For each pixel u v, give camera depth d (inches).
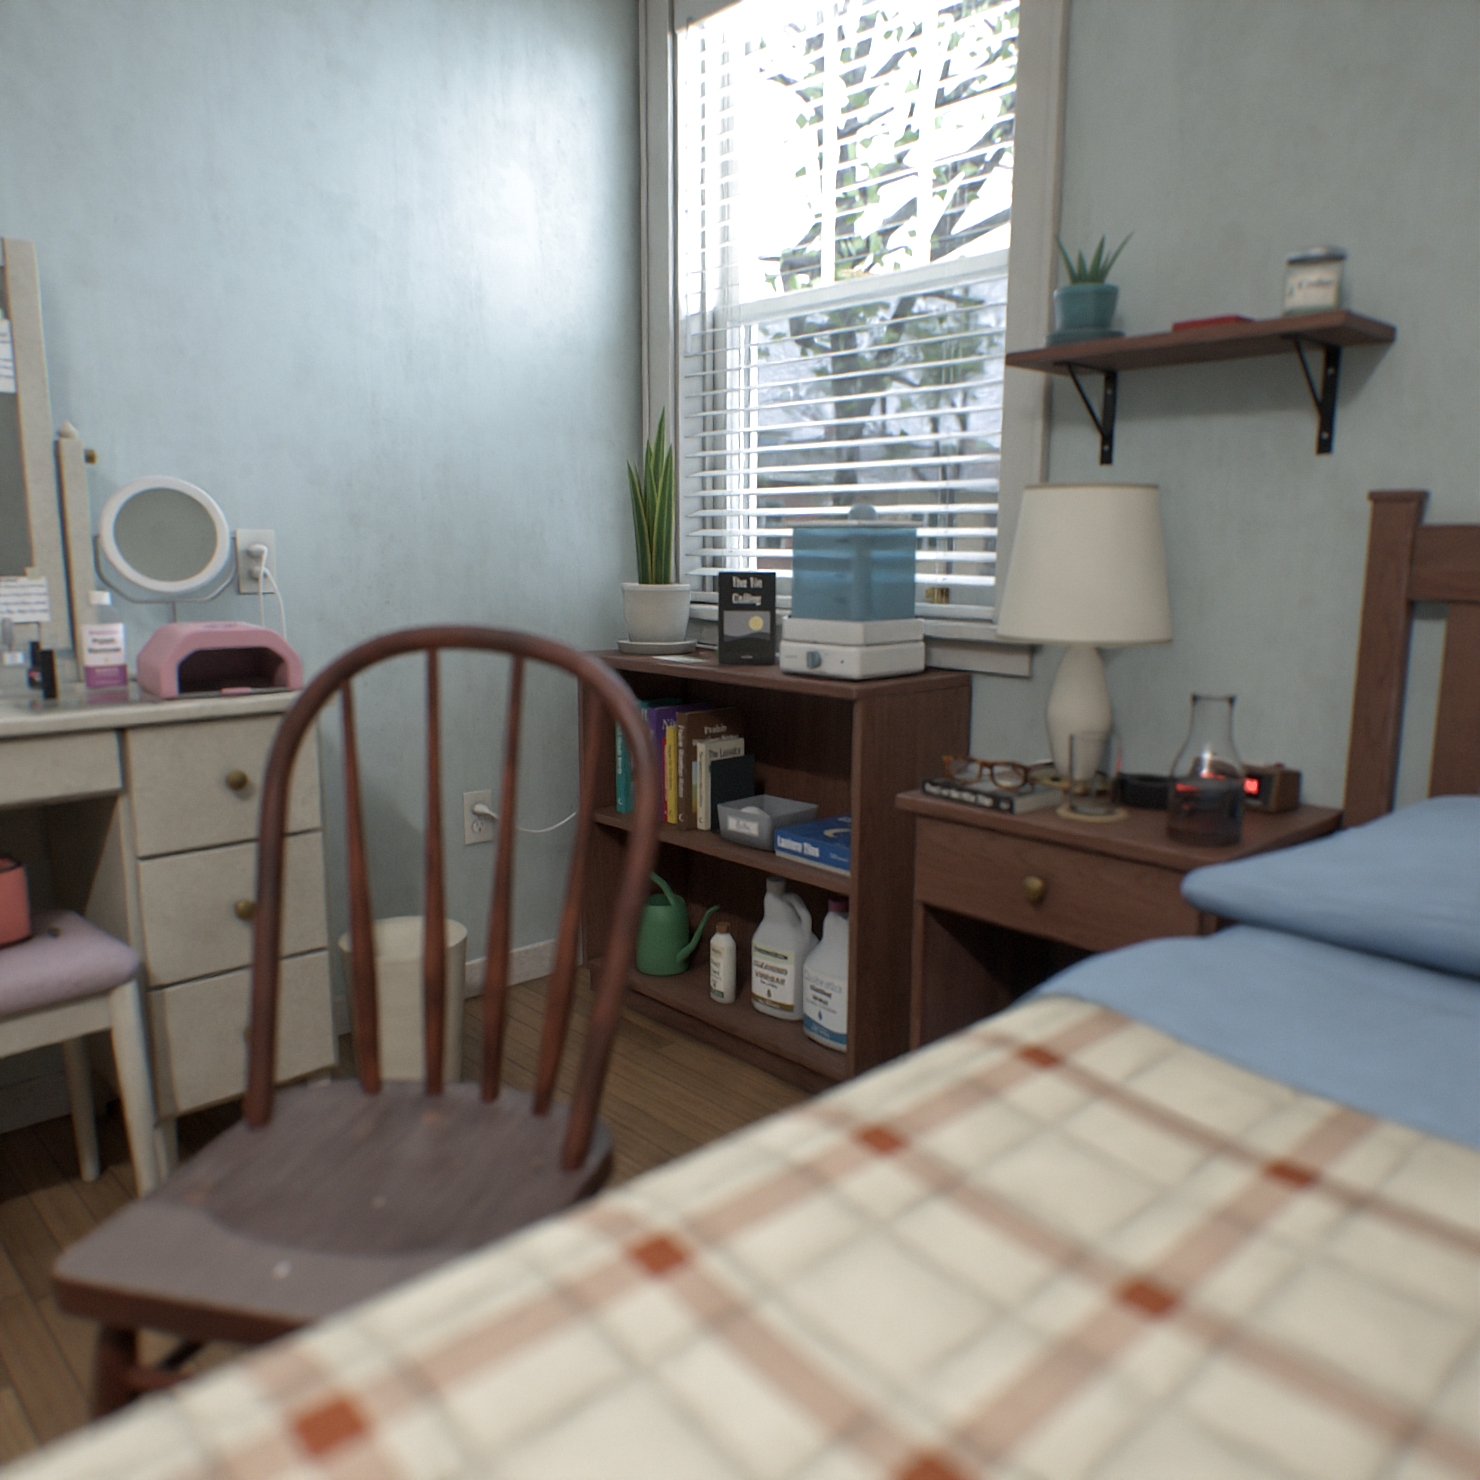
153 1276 35.75
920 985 71.71
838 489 92.82
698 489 106.88
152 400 79.33
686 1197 28.23
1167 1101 34.24
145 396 79.00
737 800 91.93
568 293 100.32
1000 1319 24.81
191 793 66.89
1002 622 70.47
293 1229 38.62
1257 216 66.69
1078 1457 21.11
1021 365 71.52
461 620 97.33
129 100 76.15
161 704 65.68
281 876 46.75
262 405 84.27
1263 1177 30.47
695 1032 93.83
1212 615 71.19
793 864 84.01
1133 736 75.87
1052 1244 27.41
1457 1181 30.35
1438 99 59.66
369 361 89.21
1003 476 79.93
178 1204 39.61
